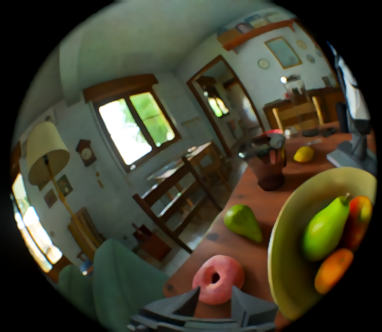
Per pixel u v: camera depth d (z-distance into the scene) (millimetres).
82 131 1011
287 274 61
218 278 129
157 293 189
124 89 1427
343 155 106
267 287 71
